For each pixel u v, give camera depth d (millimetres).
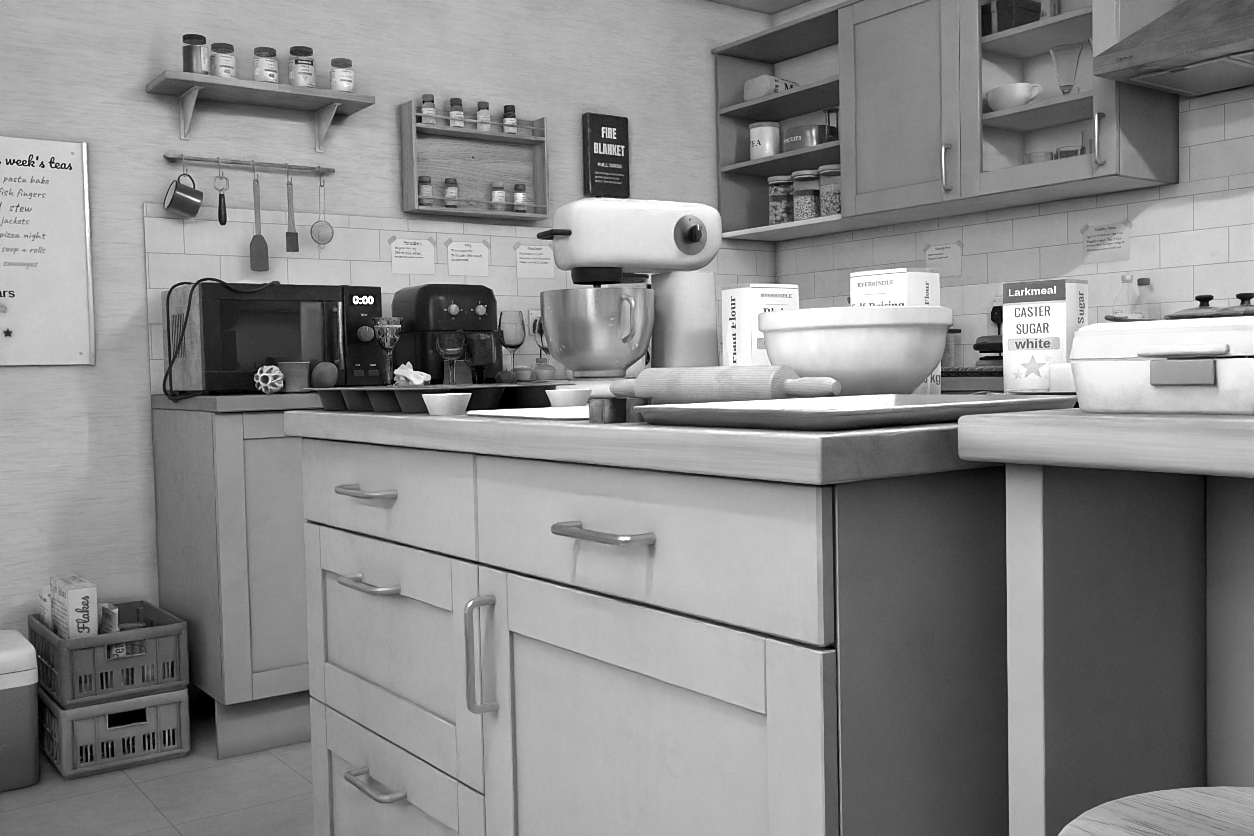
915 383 1544
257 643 2929
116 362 3261
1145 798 814
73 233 3178
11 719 2742
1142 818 781
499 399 1705
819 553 957
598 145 4150
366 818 1753
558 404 1645
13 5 3093
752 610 1024
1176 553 1094
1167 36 2896
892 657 1008
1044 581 973
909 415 1024
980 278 3921
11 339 3095
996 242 3865
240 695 2900
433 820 1570
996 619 1092
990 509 1083
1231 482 1102
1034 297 1540
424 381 3324
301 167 3510
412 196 3693
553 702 1311
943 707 1049
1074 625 1000
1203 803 805
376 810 1722
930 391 1741
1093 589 1016
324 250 3601
